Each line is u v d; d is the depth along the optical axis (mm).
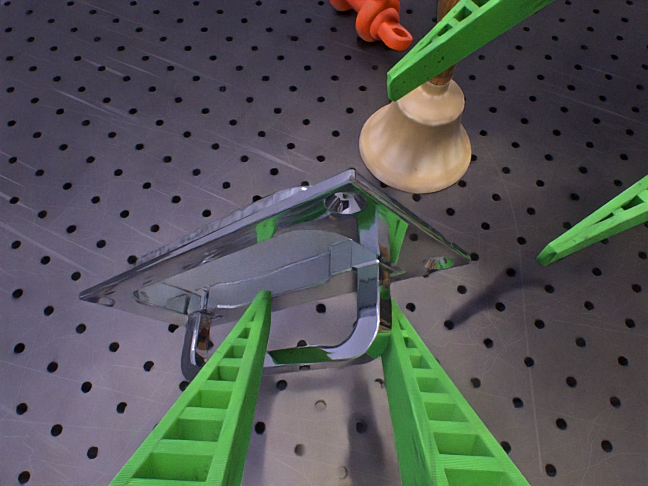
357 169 328
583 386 262
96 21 395
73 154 332
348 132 343
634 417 255
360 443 248
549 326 278
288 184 322
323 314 280
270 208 120
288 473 241
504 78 369
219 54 379
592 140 342
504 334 276
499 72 372
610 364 268
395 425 124
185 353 197
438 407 110
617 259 298
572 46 386
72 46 382
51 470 241
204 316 203
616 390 262
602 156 335
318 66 374
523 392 261
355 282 161
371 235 127
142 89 361
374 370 266
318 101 363
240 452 105
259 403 257
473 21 182
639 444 249
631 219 146
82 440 248
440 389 117
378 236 127
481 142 340
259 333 134
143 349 270
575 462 245
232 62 375
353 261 149
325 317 279
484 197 319
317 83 365
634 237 306
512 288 289
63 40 385
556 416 255
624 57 381
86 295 189
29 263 294
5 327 275
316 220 121
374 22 357
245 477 240
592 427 253
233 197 317
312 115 350
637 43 388
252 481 240
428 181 314
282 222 122
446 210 316
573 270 295
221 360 120
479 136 343
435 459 92
